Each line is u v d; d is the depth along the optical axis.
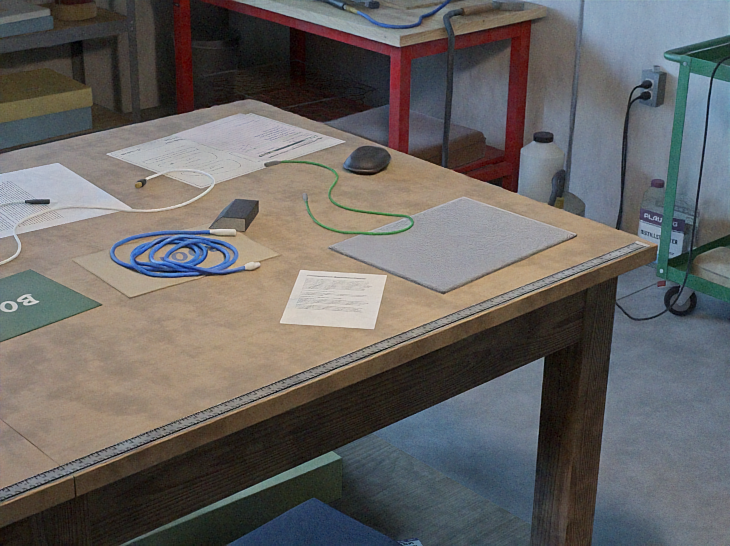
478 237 2.431
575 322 2.418
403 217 2.531
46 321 2.091
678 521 3.145
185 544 2.642
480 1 4.848
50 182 2.674
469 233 2.448
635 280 4.425
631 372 3.828
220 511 2.673
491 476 3.311
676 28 4.436
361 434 2.115
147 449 1.757
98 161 2.796
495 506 2.866
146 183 2.679
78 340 2.036
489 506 2.865
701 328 4.100
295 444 2.020
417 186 2.689
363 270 2.298
